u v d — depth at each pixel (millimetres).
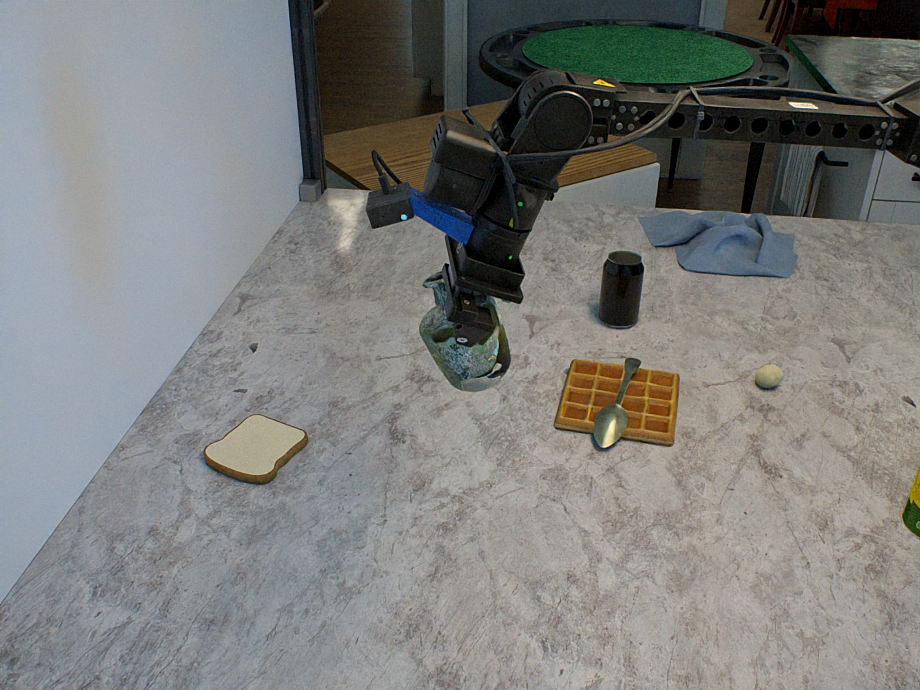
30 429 996
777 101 843
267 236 1728
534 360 1383
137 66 1169
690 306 1529
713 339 1438
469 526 1072
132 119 1169
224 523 1074
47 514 1042
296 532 1062
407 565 1017
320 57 6281
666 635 933
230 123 1499
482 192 819
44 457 1028
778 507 1101
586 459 1180
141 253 1225
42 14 953
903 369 1365
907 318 1498
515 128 786
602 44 3517
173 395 1299
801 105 837
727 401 1292
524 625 945
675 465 1170
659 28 3767
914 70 2644
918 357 1395
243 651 914
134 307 1217
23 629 934
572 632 937
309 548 1039
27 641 921
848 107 848
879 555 1031
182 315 1373
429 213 850
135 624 942
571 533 1062
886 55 2793
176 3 1264
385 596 978
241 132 1552
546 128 779
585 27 3770
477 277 852
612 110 788
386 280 1605
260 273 1626
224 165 1489
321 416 1258
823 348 1416
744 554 1033
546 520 1081
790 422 1250
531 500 1111
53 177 1001
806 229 1801
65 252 1038
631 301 1433
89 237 1088
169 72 1262
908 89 860
